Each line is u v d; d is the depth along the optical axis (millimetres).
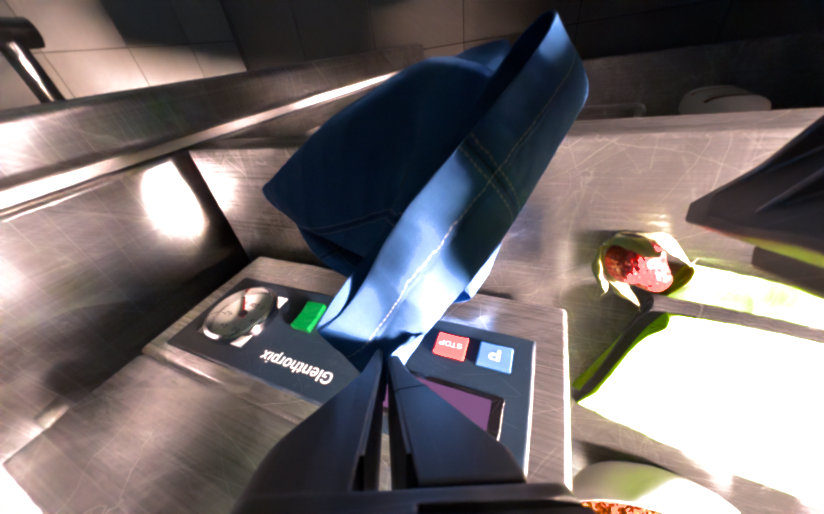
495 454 58
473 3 810
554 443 149
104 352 284
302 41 1056
